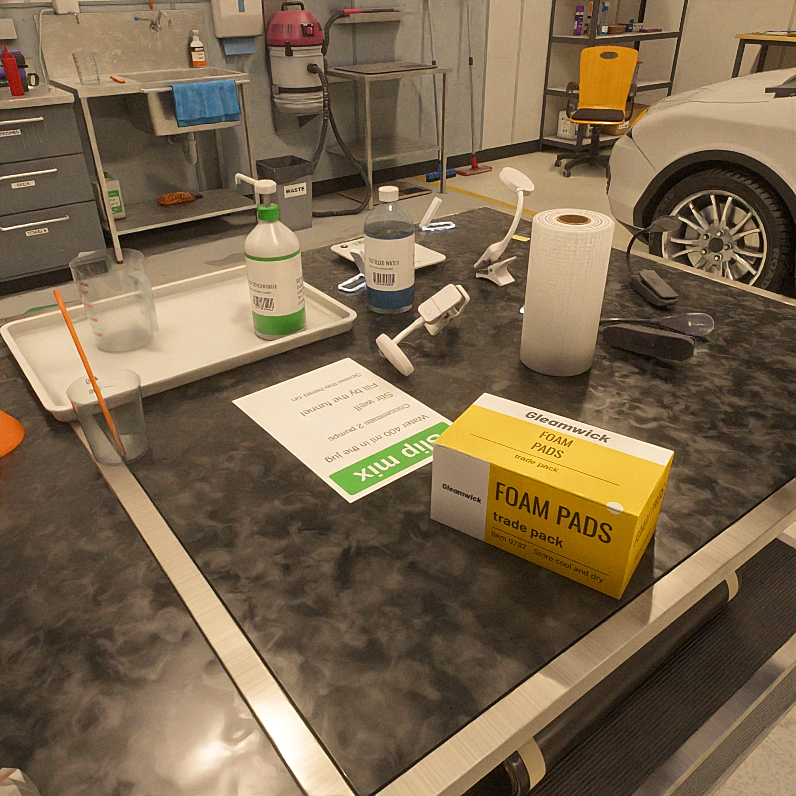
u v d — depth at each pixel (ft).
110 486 2.775
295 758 1.794
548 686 1.968
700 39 21.747
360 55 15.549
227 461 2.901
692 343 3.432
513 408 2.566
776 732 4.692
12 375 3.552
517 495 2.281
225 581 2.323
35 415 3.223
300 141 15.532
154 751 1.814
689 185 9.806
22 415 3.224
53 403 3.287
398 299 4.097
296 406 3.264
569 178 17.505
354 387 3.409
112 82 11.613
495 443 2.375
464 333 3.916
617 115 16.957
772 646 4.038
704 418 3.144
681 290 4.416
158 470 2.852
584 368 3.490
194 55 13.207
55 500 2.694
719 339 3.820
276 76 13.867
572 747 3.358
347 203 15.773
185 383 3.440
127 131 13.265
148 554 2.436
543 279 3.267
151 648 2.093
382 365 3.604
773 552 4.693
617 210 11.141
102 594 2.279
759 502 2.649
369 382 3.450
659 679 3.860
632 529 2.079
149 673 2.018
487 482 2.332
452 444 2.374
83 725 1.879
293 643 2.104
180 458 2.922
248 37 13.798
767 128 8.720
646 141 10.229
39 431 3.108
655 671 3.904
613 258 4.925
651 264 4.816
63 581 2.331
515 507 2.310
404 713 1.900
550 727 3.265
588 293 3.252
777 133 8.653
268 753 1.806
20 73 10.576
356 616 2.190
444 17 16.456
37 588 2.305
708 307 4.187
